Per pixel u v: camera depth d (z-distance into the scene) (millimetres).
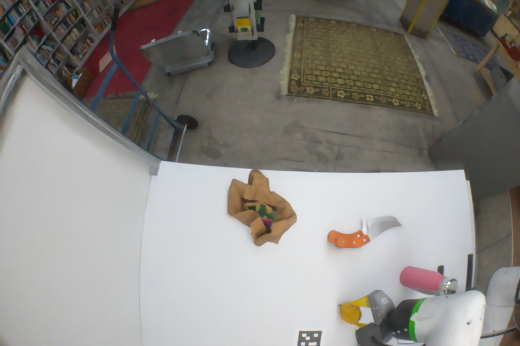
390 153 1526
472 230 480
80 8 1816
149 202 570
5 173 91
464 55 2236
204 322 401
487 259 966
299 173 616
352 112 1704
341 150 1549
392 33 2287
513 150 647
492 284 234
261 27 1690
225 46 2127
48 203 191
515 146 626
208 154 1550
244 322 410
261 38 2123
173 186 597
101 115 1767
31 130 161
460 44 2381
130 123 1698
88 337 140
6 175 92
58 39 1564
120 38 2505
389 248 498
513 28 2126
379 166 1481
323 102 1751
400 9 2691
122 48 2340
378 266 476
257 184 548
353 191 586
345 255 501
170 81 1921
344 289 453
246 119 1685
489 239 1057
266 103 1753
